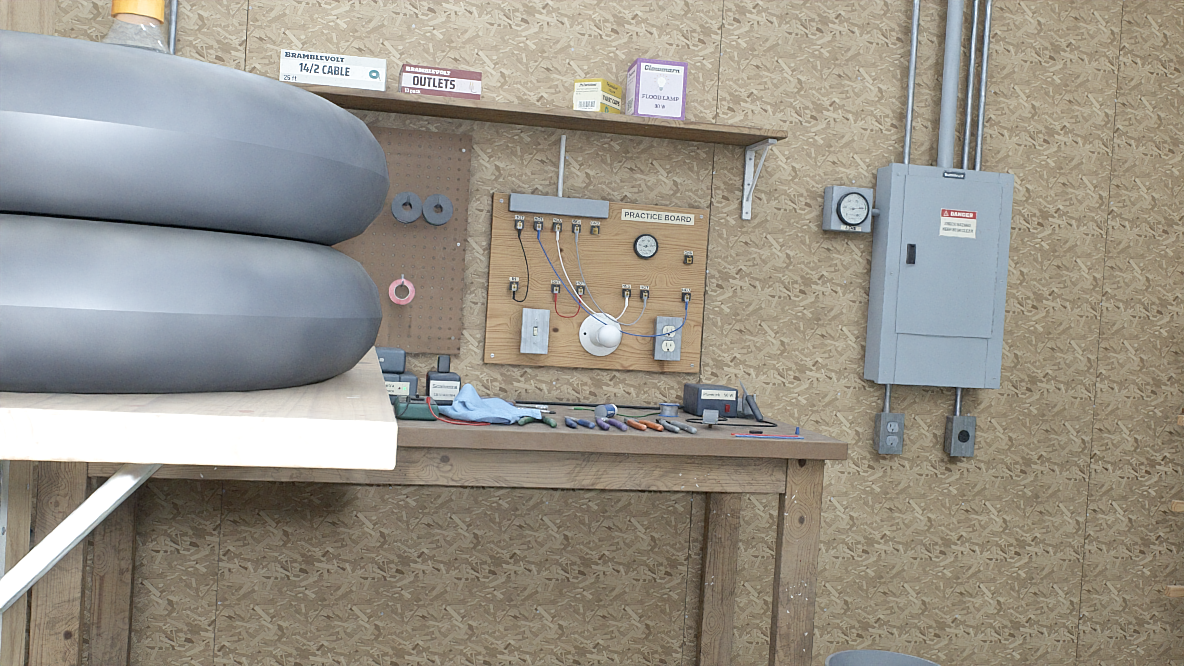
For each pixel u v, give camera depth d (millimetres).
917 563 3135
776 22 2989
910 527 3127
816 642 3078
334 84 2567
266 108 468
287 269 488
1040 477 3208
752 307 3004
